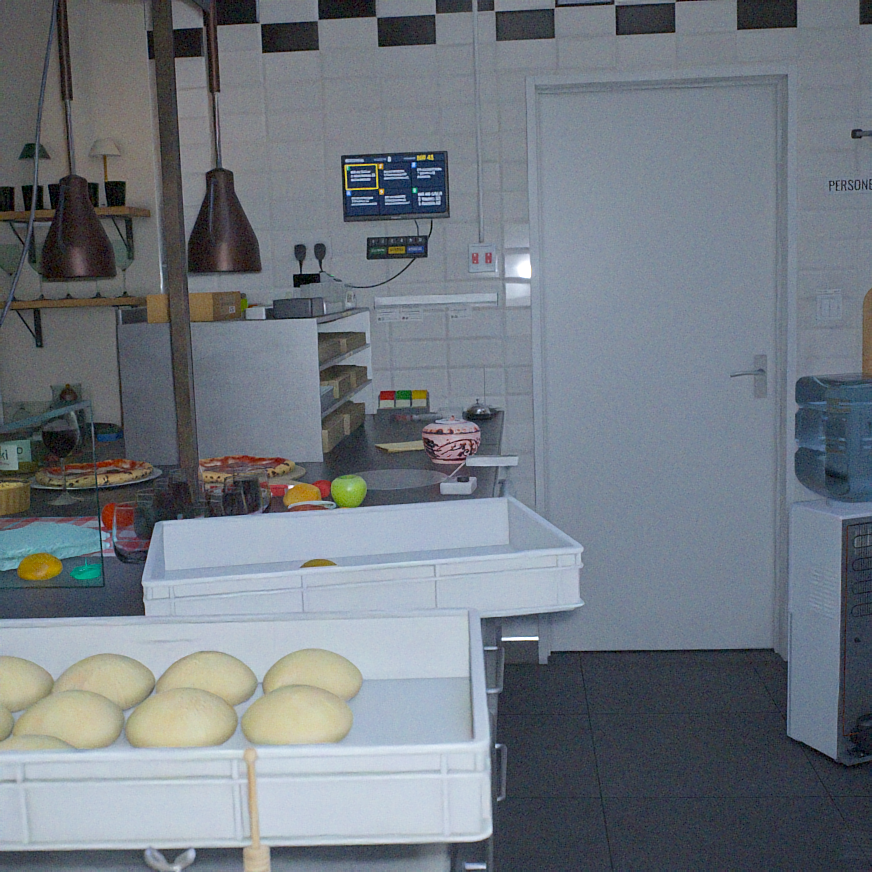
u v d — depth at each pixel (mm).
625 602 4239
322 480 2591
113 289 4112
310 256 3993
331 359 3268
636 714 3661
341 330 4055
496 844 1627
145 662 1340
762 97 3959
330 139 3982
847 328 3939
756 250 4031
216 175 2722
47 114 4043
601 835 2879
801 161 3875
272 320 3000
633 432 4151
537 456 4066
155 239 4076
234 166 4020
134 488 2739
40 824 966
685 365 4105
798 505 3297
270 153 4004
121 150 4041
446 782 946
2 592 1827
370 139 3972
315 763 954
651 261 4064
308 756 945
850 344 3946
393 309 4044
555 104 4014
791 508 3325
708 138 3991
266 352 3012
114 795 961
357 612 1328
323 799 959
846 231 3895
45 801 963
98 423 4105
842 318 3936
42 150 3978
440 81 3928
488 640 3294
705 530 4181
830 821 2902
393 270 4028
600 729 3551
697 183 4015
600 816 2980
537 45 3887
